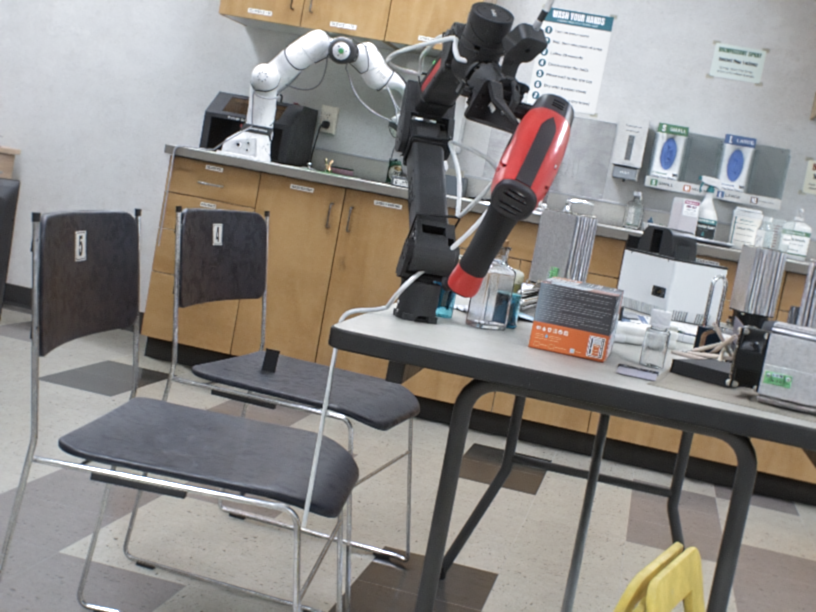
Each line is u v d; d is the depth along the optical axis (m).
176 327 2.653
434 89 1.893
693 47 5.135
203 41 5.576
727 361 1.901
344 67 5.449
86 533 2.852
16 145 5.800
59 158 5.759
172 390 4.600
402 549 3.176
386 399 2.822
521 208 1.434
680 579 1.268
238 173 4.960
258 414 4.462
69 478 3.256
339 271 4.899
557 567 3.270
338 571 2.334
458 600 2.866
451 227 1.834
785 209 5.101
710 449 4.644
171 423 2.184
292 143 5.198
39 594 2.445
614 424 4.713
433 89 1.894
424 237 1.804
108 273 2.211
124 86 5.669
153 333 5.081
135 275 2.313
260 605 2.605
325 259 4.908
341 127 5.470
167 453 1.974
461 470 4.175
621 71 5.202
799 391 1.590
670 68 5.160
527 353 1.703
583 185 5.265
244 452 2.071
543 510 3.842
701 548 3.738
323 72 5.470
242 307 4.993
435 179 1.907
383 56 5.410
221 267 2.923
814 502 4.651
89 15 5.682
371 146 5.447
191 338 5.047
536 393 1.708
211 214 2.851
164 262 5.050
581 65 5.233
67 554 2.695
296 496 1.875
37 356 1.845
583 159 5.258
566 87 5.252
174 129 5.632
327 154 5.471
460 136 5.287
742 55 5.095
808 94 5.053
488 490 2.955
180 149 4.968
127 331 5.715
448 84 1.868
